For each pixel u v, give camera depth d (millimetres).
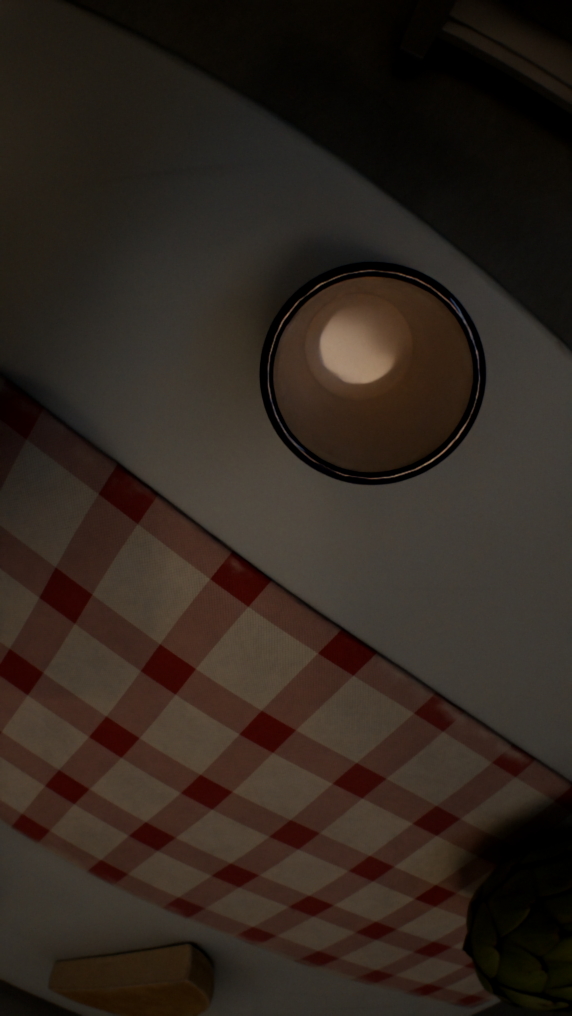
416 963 324
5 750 262
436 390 159
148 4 712
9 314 191
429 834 270
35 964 364
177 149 170
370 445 159
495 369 192
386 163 801
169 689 241
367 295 179
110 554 219
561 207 806
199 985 303
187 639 231
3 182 174
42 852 296
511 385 194
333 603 226
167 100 164
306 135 170
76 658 238
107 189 175
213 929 317
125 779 263
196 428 204
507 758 250
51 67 159
